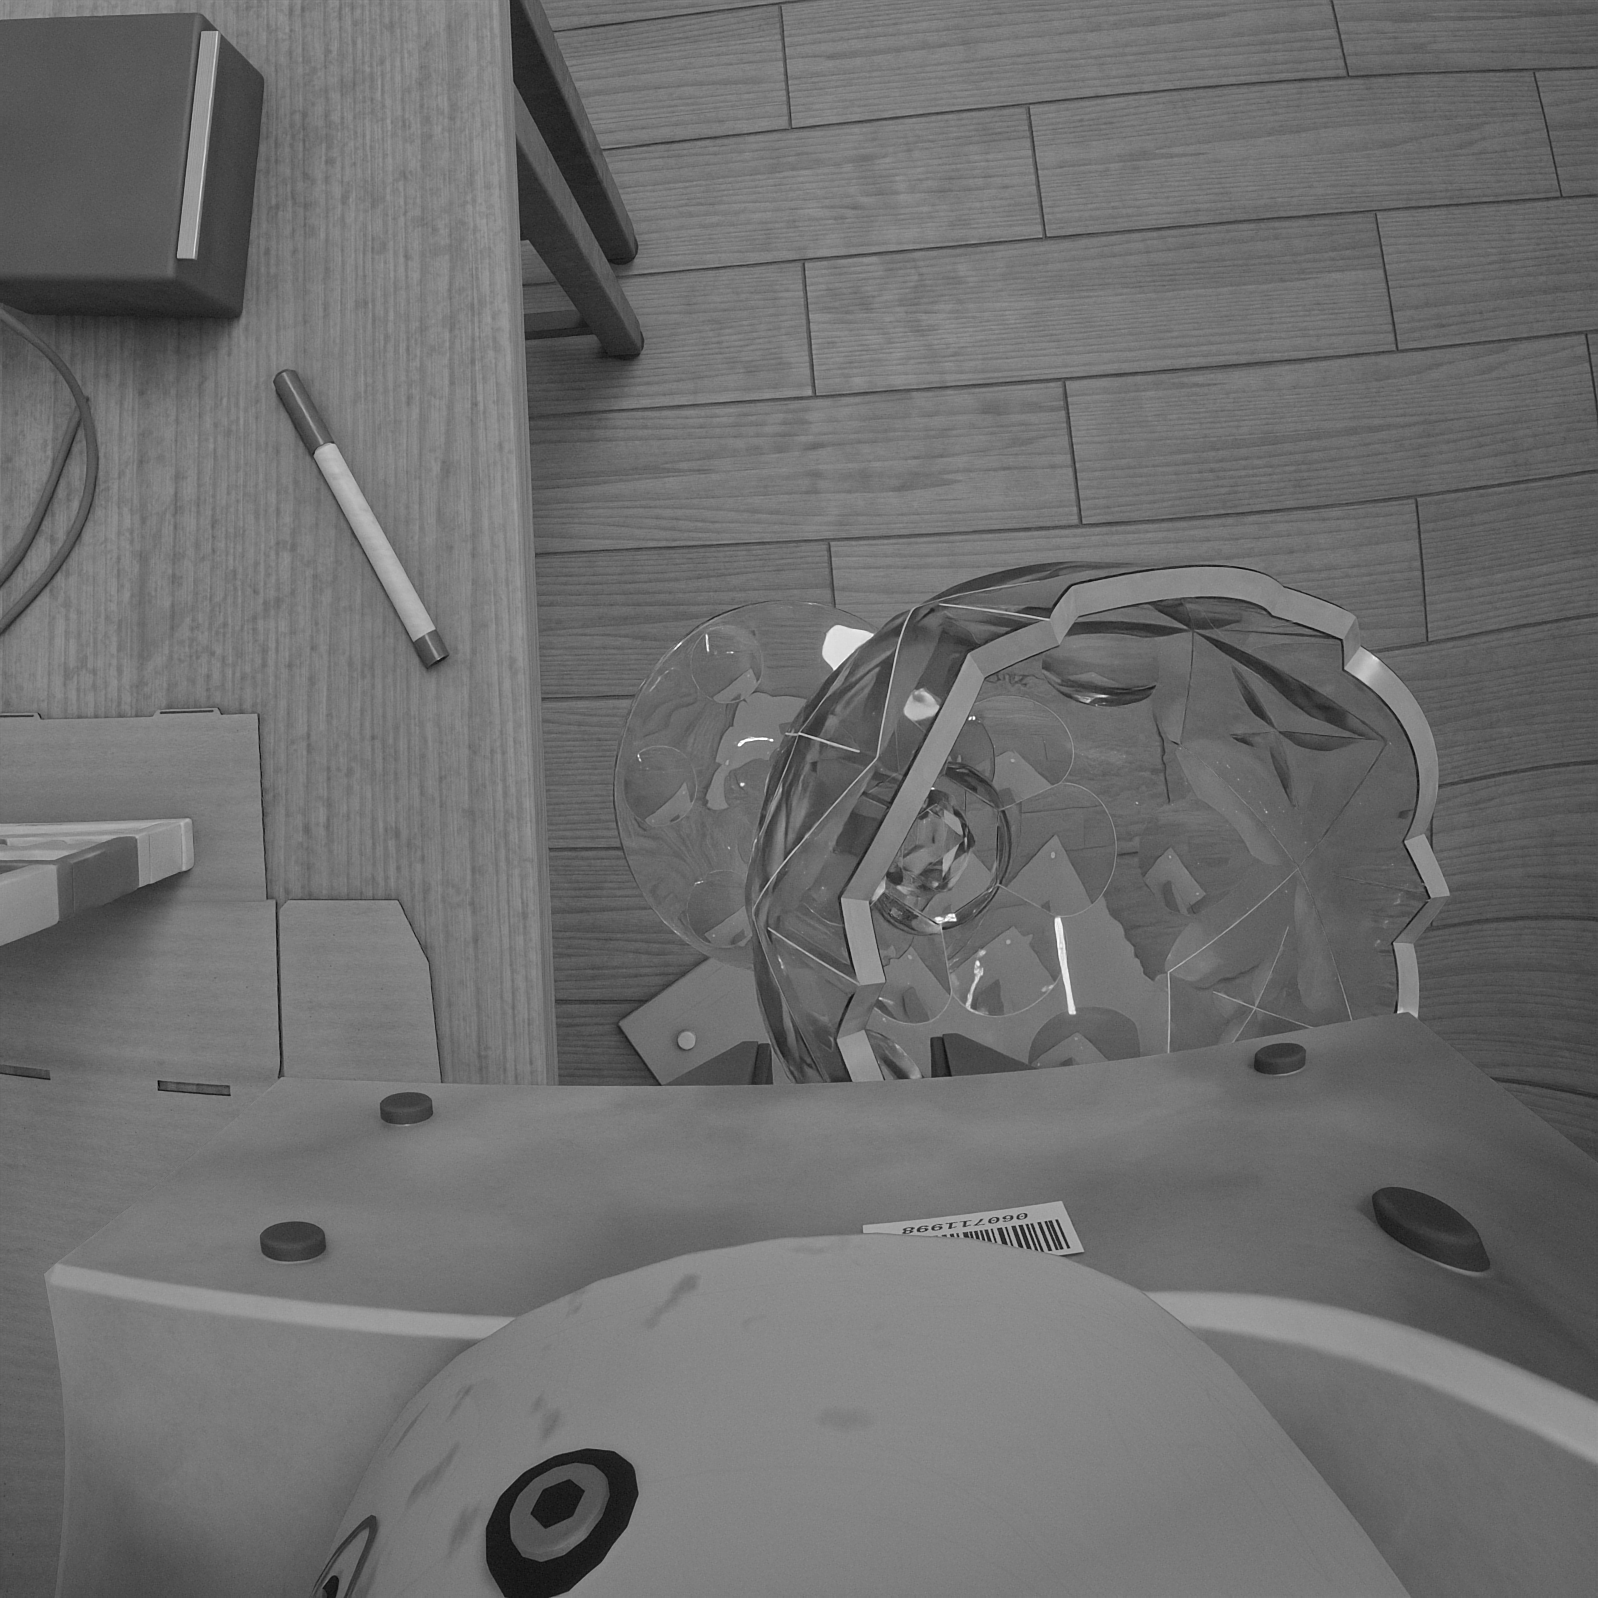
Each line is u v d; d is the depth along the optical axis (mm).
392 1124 152
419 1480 71
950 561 1414
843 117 1528
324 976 574
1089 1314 76
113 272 578
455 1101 158
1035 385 1431
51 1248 571
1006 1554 56
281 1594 103
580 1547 58
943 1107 143
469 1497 65
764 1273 83
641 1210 125
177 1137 572
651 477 1491
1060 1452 62
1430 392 1346
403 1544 65
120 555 633
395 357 625
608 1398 70
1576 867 1215
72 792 612
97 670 624
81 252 583
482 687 588
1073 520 1398
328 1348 105
